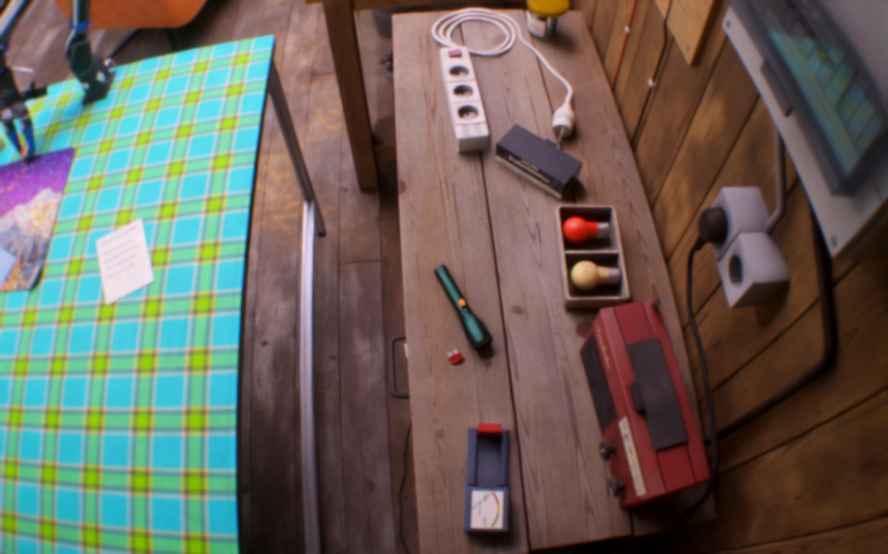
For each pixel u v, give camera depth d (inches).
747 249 24.12
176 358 35.65
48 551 29.17
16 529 29.59
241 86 46.55
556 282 37.03
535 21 45.57
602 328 29.63
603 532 30.01
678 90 33.51
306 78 91.76
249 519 61.25
